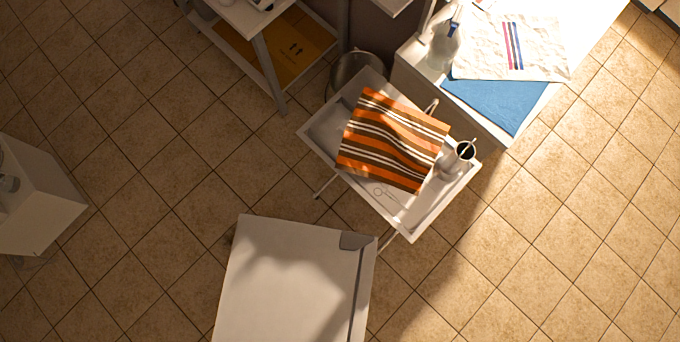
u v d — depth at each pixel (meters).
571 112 2.220
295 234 1.188
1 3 2.431
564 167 2.134
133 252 2.005
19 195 1.572
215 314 1.931
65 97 2.234
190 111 2.209
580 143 2.171
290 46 2.082
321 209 2.069
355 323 1.124
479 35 1.291
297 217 2.058
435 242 2.027
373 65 1.995
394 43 1.829
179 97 2.231
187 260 1.998
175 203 2.073
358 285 1.151
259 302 1.137
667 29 2.388
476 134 1.299
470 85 1.244
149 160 2.135
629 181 2.115
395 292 1.963
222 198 2.082
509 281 1.977
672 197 2.091
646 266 1.992
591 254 2.011
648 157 2.152
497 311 1.940
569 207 2.076
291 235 1.187
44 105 2.221
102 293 1.949
